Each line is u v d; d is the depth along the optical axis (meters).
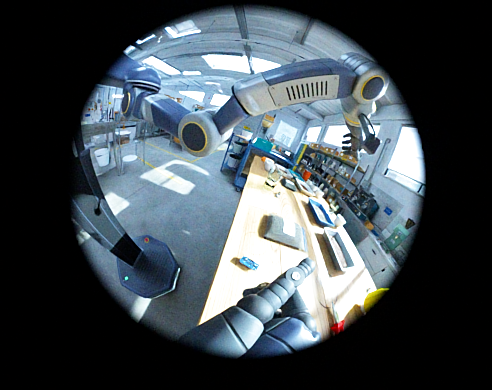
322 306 0.089
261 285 0.068
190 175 1.985
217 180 2.227
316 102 2.883
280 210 0.445
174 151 2.641
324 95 0.083
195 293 0.467
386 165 0.801
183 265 0.655
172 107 0.157
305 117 5.344
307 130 5.541
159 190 1.284
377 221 0.775
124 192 0.842
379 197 0.871
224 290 0.124
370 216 0.931
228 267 0.175
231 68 2.707
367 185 1.175
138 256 0.352
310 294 0.128
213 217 1.370
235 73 2.968
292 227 0.314
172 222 1.001
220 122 0.143
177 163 2.160
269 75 0.084
